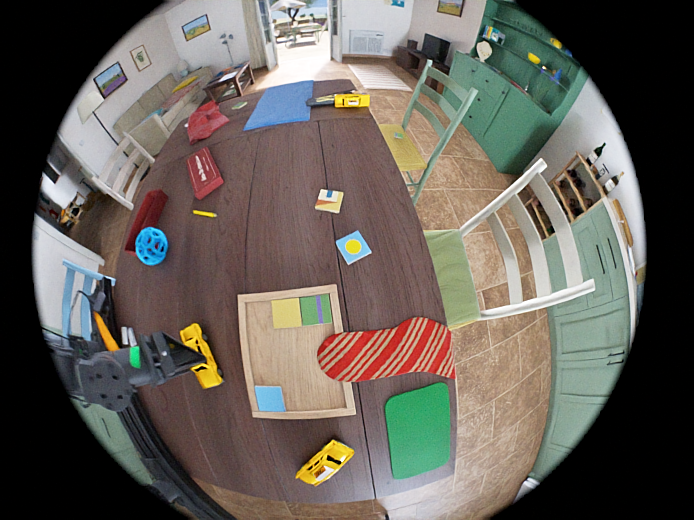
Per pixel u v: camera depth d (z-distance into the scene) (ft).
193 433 0.688
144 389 0.753
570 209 2.572
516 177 4.830
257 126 1.683
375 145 1.535
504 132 3.872
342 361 0.913
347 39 7.831
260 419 0.803
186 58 5.751
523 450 1.556
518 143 3.484
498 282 3.521
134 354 0.473
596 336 1.206
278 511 1.410
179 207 1.341
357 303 1.068
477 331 3.167
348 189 1.348
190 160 1.458
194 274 1.124
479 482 1.442
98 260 3.398
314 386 0.888
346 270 1.137
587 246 1.772
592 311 1.495
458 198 4.326
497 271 3.616
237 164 1.485
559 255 2.681
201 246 1.200
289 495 0.543
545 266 1.096
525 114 2.762
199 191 1.291
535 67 1.787
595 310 1.406
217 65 7.515
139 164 5.311
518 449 1.652
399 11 5.305
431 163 2.710
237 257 1.169
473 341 3.099
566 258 0.866
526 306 1.252
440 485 1.705
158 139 4.723
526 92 2.634
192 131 1.703
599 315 1.259
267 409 0.807
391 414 0.817
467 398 2.649
